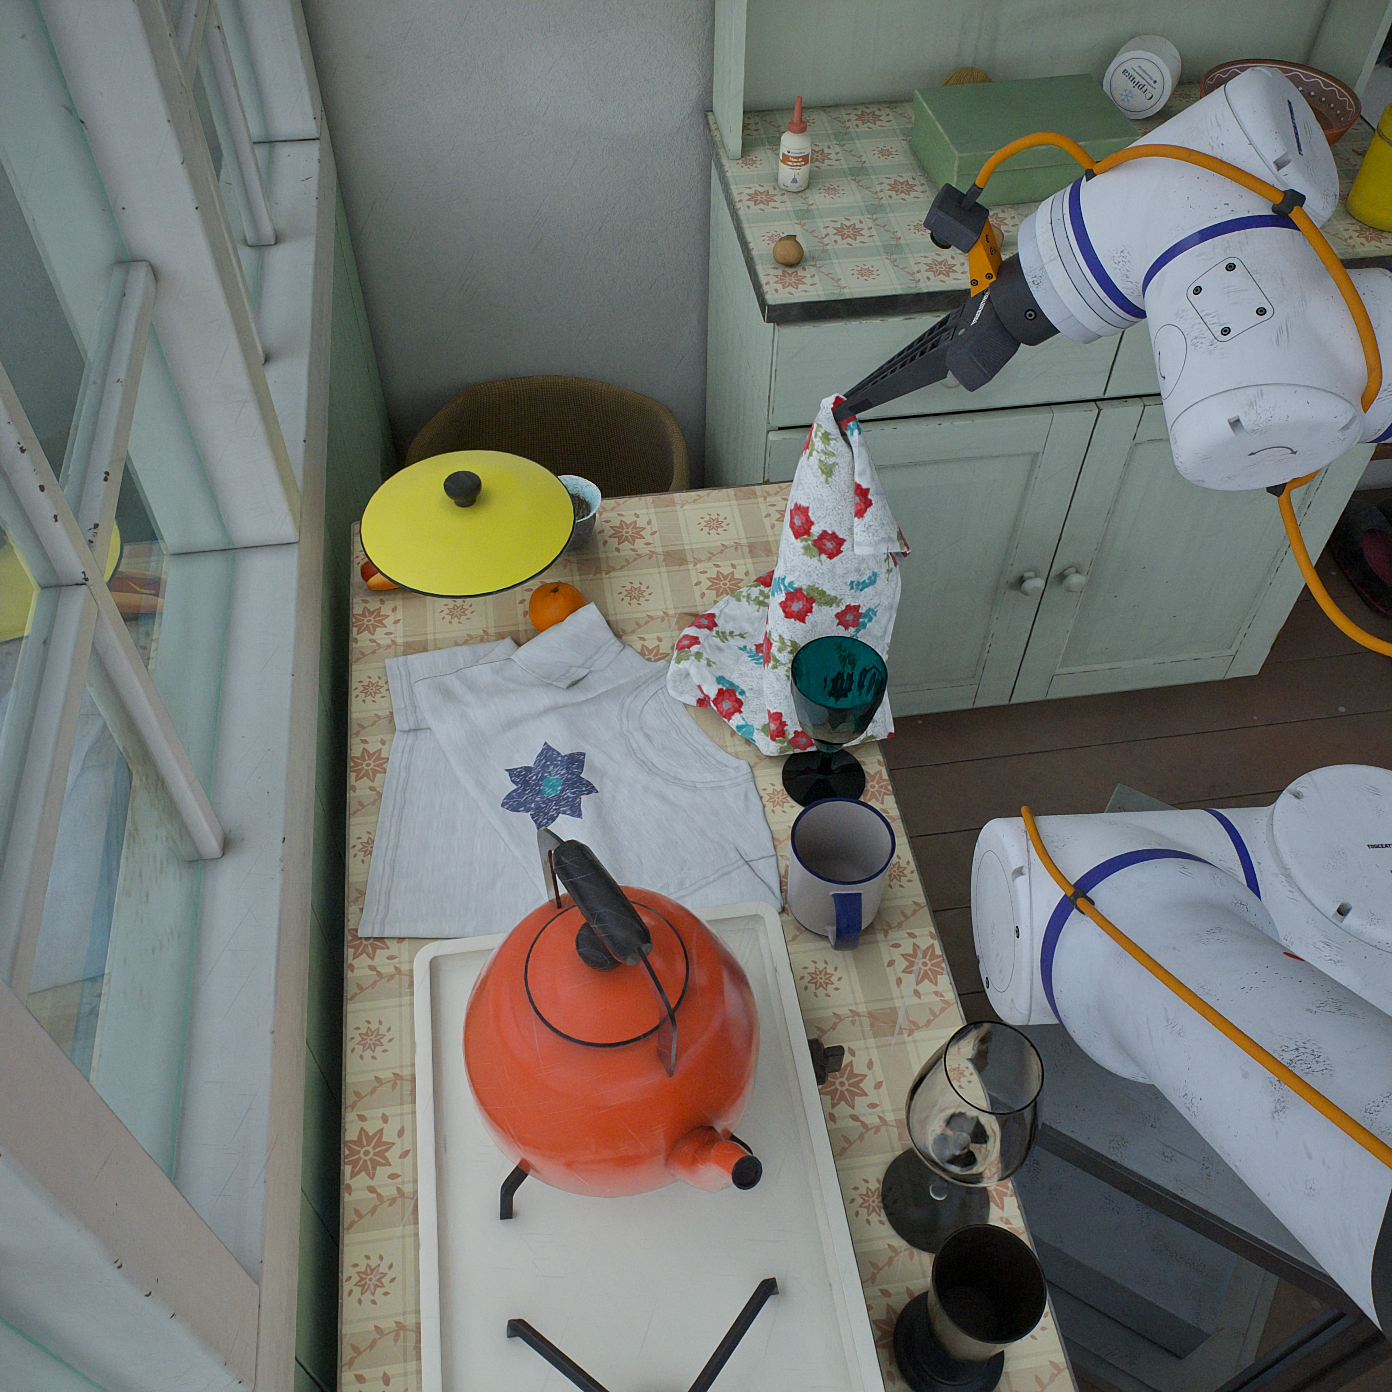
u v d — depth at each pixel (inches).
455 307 77.94
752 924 40.41
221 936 37.01
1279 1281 65.03
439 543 47.05
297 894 39.97
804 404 63.28
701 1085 31.95
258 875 38.29
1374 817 38.85
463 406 79.90
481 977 34.07
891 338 61.09
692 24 67.50
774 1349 32.82
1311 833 38.47
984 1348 30.22
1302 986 27.97
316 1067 40.15
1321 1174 23.41
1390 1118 22.81
